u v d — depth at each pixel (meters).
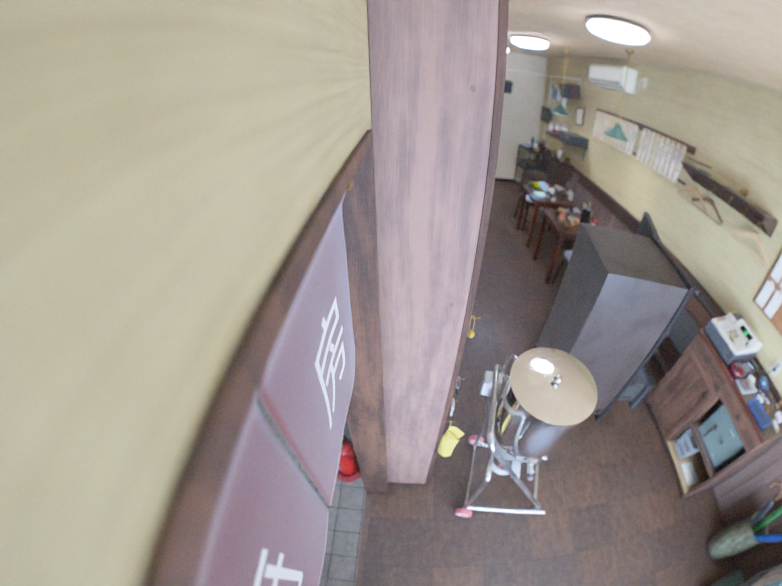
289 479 0.320
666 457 1.673
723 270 1.590
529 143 5.516
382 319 0.906
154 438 0.080
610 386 1.794
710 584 0.798
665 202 2.268
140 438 0.074
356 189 0.594
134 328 0.076
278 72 0.155
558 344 1.945
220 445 0.109
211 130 0.105
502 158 5.799
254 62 0.126
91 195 0.056
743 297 1.379
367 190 0.593
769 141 0.940
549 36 2.307
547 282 3.372
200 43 0.084
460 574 1.355
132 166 0.069
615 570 1.167
